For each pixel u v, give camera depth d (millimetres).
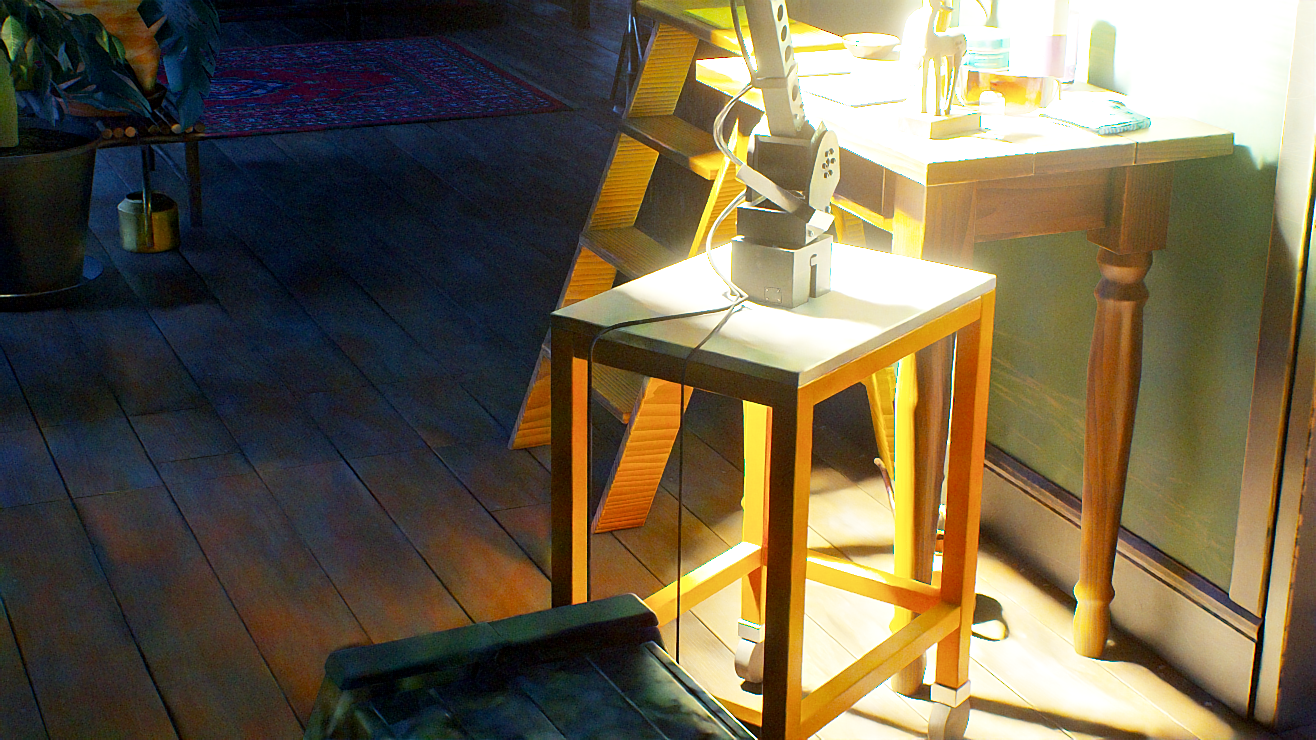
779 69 2278
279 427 3726
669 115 3551
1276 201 2597
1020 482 3209
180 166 5470
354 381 3955
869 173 2718
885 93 2812
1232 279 2712
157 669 2869
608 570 3184
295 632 2977
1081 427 3065
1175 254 2814
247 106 6107
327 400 3858
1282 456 2656
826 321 2323
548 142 5780
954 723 2675
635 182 3572
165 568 3172
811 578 2740
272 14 7510
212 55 4270
